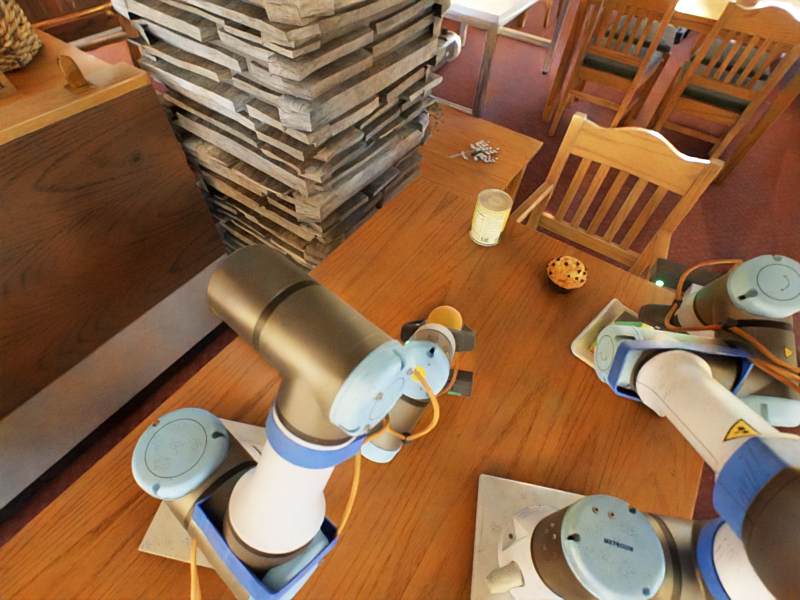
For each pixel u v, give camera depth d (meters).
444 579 0.535
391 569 0.539
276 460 0.322
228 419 0.651
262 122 0.898
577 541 0.380
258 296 0.300
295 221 1.051
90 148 0.883
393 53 0.917
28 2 2.809
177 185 1.100
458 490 0.601
